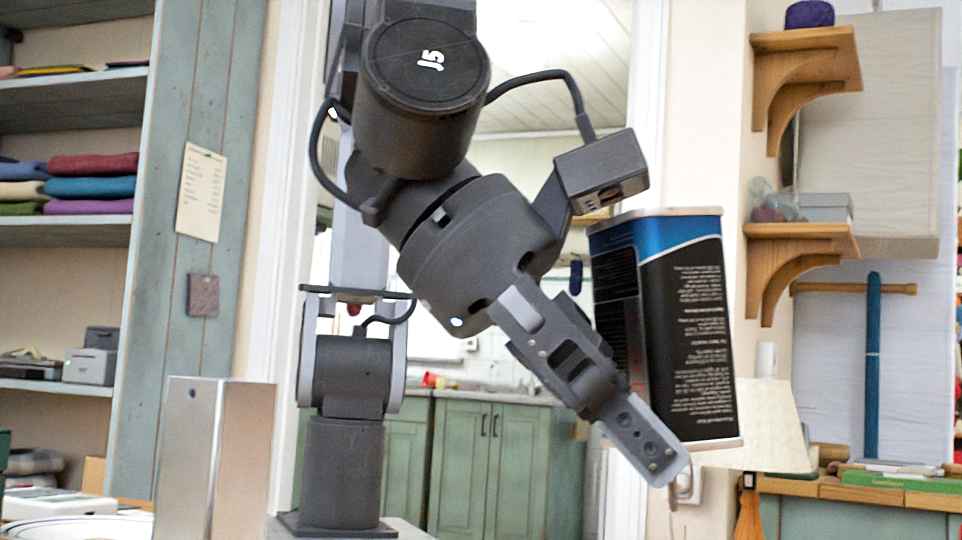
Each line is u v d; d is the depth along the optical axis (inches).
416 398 203.34
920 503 68.28
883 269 103.38
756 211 76.84
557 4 150.13
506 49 156.75
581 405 15.81
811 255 84.66
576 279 210.03
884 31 91.20
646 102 78.03
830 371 104.23
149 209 80.95
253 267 92.48
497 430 194.90
